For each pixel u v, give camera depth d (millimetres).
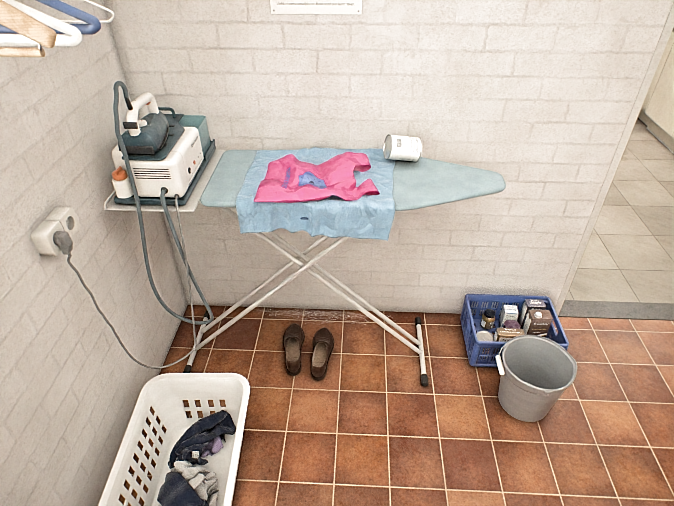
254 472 1772
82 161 1491
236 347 2236
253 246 2198
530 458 1810
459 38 1603
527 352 1991
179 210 1529
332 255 2208
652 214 3077
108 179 1648
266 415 1957
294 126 1825
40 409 1324
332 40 1626
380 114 1779
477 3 1535
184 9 1589
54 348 1378
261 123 1824
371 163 1729
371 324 2345
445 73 1676
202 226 2141
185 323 2355
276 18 1592
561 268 2188
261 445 1855
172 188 1494
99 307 1613
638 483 1735
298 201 1492
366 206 1506
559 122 1765
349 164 1648
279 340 2268
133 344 1867
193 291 2394
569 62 1633
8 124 1174
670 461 1799
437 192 1575
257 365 2154
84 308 1524
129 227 1808
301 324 2347
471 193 1572
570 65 1638
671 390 2042
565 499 1692
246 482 1743
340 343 2252
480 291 2300
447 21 1572
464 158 1873
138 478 1756
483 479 1748
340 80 1709
